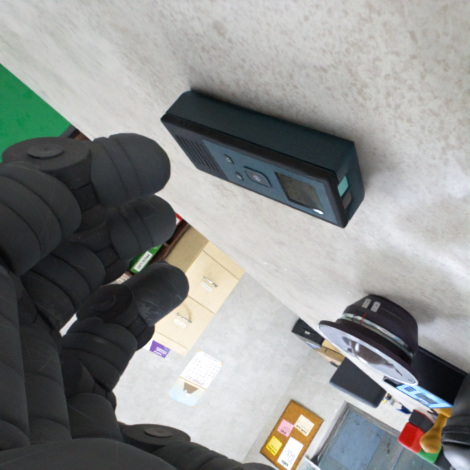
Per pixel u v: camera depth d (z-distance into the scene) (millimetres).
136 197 108
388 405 3671
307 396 4212
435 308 276
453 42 104
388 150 155
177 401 3483
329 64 133
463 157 137
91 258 111
